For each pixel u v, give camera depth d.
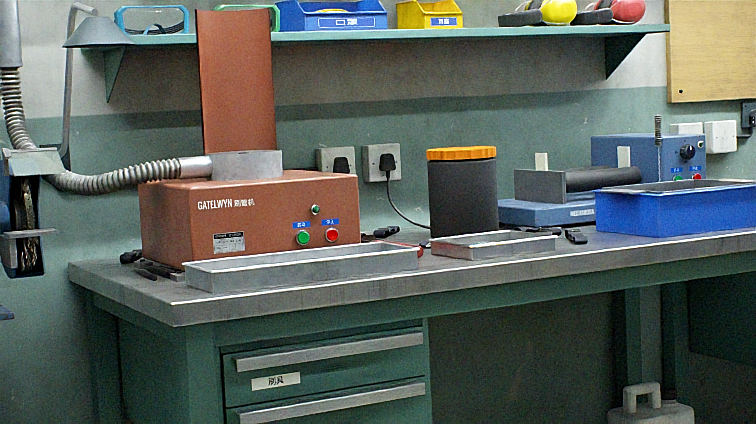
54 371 2.646
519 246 2.397
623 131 3.303
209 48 2.477
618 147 3.068
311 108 2.884
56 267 2.635
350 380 2.227
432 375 3.076
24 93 2.583
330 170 2.877
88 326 2.648
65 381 2.658
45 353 2.635
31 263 2.427
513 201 2.996
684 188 2.840
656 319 3.392
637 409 3.007
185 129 2.748
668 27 3.099
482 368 3.142
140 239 2.715
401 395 2.250
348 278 2.202
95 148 2.658
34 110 2.595
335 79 2.908
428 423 2.317
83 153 2.647
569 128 3.222
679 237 2.555
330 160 2.876
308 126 2.883
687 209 2.583
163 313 2.062
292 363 2.147
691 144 2.974
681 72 3.356
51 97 2.609
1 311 2.276
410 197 3.018
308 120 2.882
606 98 3.271
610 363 3.329
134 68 2.687
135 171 2.349
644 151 2.992
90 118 2.650
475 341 3.128
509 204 2.923
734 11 3.430
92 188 2.365
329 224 2.369
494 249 2.369
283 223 2.326
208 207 2.255
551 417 3.250
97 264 2.573
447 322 3.087
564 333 3.253
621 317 3.279
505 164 3.138
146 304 2.145
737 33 3.439
